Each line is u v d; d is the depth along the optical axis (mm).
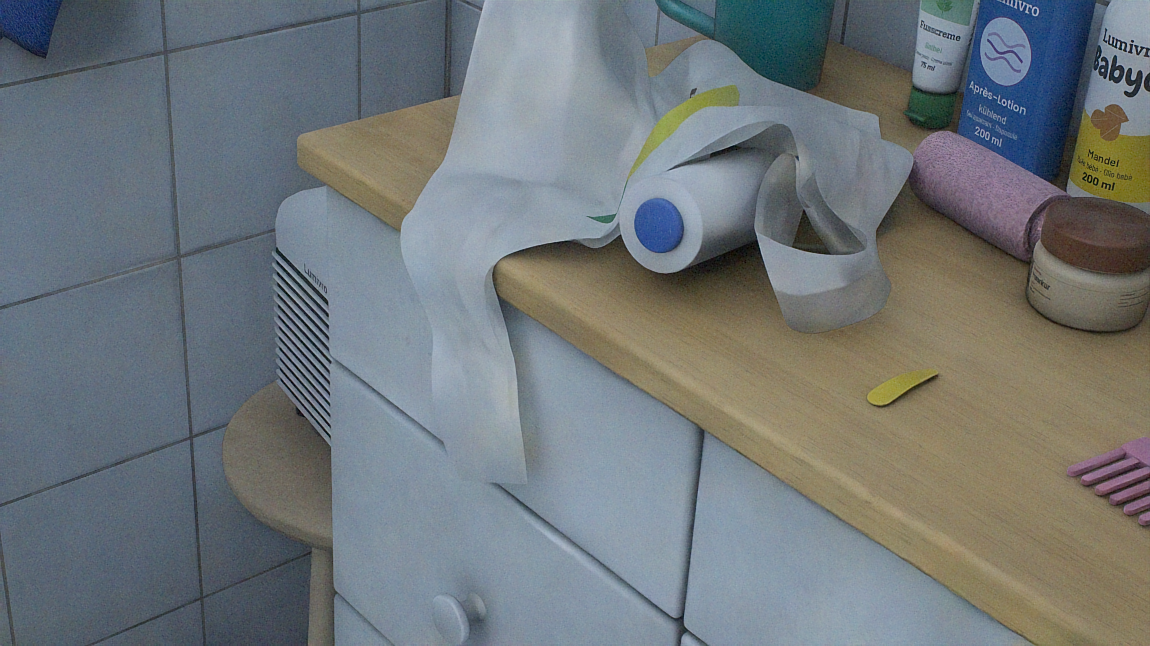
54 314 1501
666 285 913
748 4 1137
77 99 1428
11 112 1394
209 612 1774
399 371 1073
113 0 1412
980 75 1057
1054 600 693
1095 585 703
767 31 1141
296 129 1589
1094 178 1012
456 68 1668
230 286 1615
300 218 1440
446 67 1672
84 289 1510
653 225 879
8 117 1394
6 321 1472
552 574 1000
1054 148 1046
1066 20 1000
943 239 982
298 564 1831
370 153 1043
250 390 1685
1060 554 720
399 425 1092
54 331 1508
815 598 821
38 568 1605
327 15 1559
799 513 813
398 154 1044
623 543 934
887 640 790
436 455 1066
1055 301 894
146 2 1433
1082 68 1113
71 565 1629
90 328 1531
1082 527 739
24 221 1443
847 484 761
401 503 1120
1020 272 951
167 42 1462
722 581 874
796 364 848
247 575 1788
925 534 732
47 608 1632
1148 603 694
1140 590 702
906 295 919
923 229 993
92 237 1493
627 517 924
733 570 865
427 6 1631
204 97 1509
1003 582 705
